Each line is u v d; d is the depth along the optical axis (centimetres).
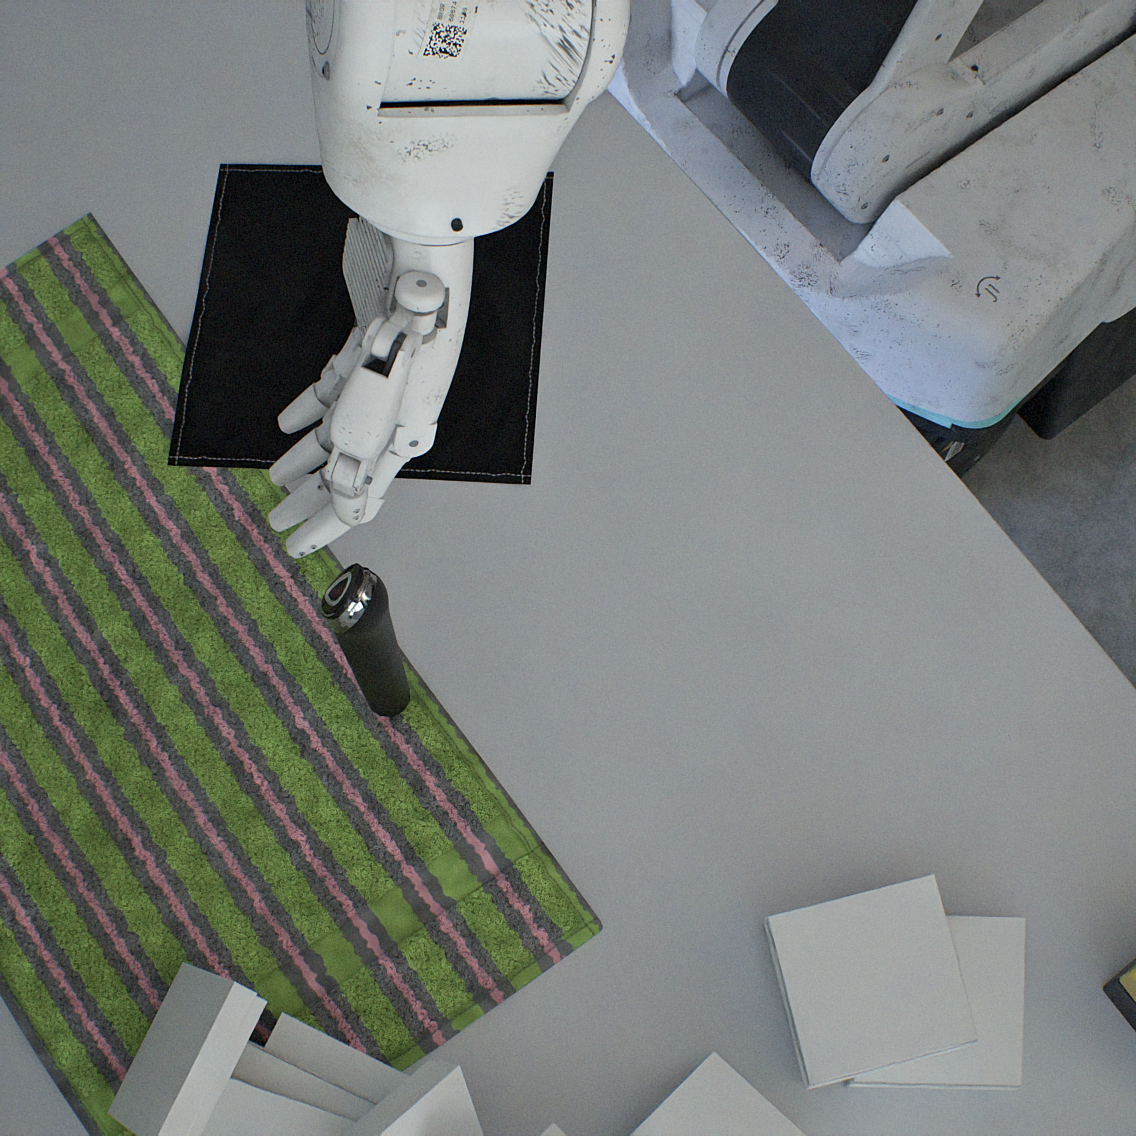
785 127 144.4
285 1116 83.7
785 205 154.0
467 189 61.9
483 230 63.1
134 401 103.5
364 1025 90.9
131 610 99.1
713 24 145.3
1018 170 145.8
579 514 100.6
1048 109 147.9
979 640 97.3
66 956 92.5
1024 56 142.3
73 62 112.8
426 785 95.2
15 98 112.0
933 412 153.1
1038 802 94.1
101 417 103.2
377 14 54.8
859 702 96.4
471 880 93.4
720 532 100.0
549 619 98.6
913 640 97.5
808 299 150.1
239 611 98.8
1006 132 147.1
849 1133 88.6
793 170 155.2
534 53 57.6
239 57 112.3
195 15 113.7
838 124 140.3
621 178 108.1
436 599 99.2
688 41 154.4
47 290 106.3
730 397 102.8
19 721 97.1
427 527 100.6
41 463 102.4
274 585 99.3
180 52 112.7
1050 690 96.2
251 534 100.4
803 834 94.0
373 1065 88.2
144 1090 85.8
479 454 101.9
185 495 101.3
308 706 96.9
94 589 99.6
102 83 112.1
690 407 102.6
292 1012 91.2
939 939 87.9
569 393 103.2
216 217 108.0
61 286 106.4
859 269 148.8
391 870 93.7
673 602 98.7
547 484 101.3
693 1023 90.8
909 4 131.7
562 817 94.8
